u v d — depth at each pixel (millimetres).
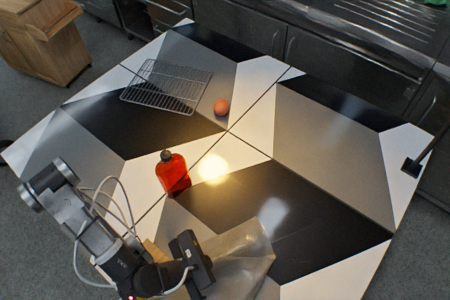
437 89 1085
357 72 1278
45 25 1875
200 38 1379
